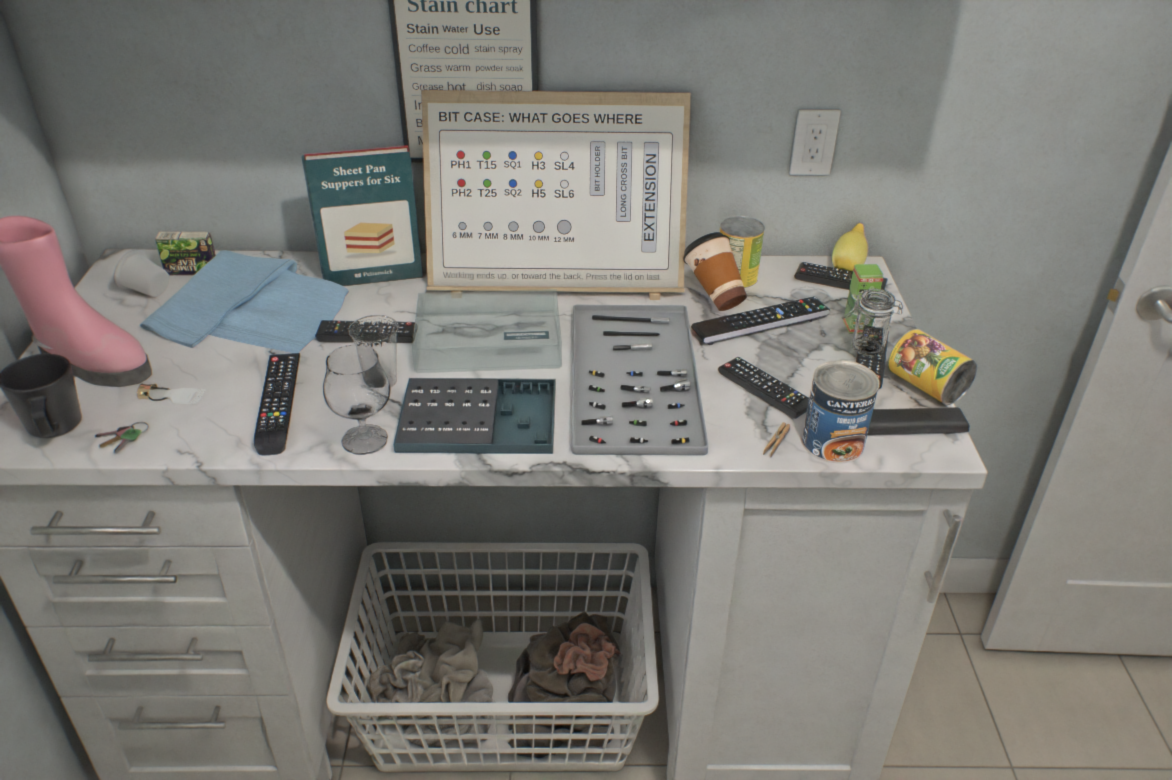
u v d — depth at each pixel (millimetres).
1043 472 1972
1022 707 2139
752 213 1796
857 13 1588
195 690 1676
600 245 1703
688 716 1734
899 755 2041
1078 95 1673
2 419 1432
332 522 1963
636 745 2048
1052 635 2213
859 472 1372
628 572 2142
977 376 2020
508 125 1650
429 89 1642
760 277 1784
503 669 2187
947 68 1643
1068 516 1997
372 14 1581
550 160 1665
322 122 1687
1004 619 2185
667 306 1674
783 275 1791
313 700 1835
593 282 1720
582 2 1573
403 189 1658
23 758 1651
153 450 1383
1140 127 1708
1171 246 1634
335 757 2017
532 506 2225
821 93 1665
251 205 1777
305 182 1752
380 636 2095
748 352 1596
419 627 2209
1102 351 1760
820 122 1690
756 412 1472
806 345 1614
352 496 2136
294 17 1583
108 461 1363
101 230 1805
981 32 1609
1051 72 1649
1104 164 1748
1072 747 2065
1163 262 1652
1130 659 2246
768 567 1525
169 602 1545
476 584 2375
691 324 1658
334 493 1977
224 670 1656
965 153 1732
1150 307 1693
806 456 1394
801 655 1652
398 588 2373
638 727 1912
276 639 1610
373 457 1378
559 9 1579
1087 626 2192
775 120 1692
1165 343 1746
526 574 2356
